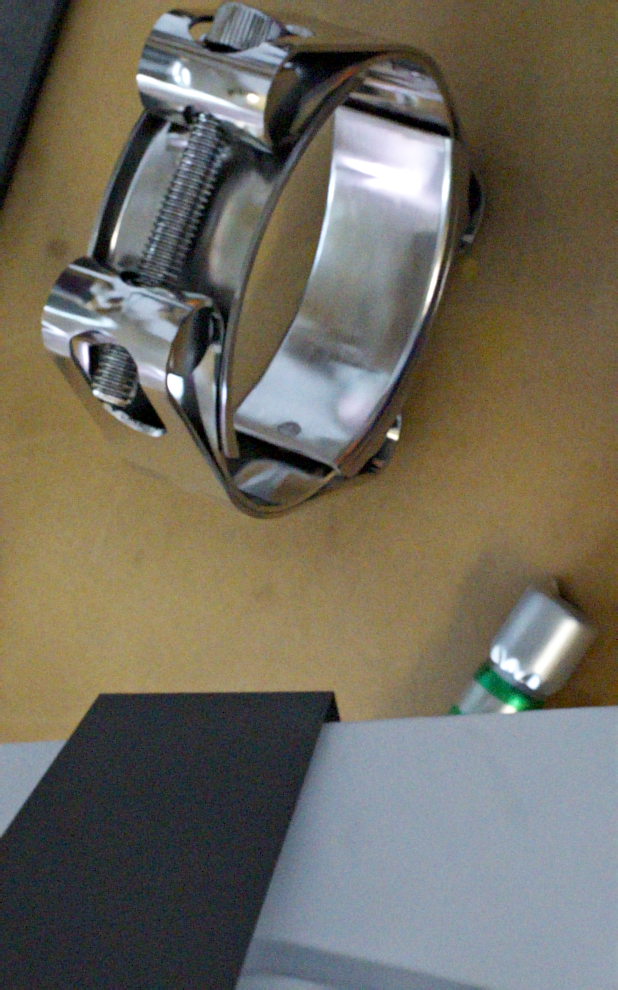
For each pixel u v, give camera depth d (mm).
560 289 345
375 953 65
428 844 72
